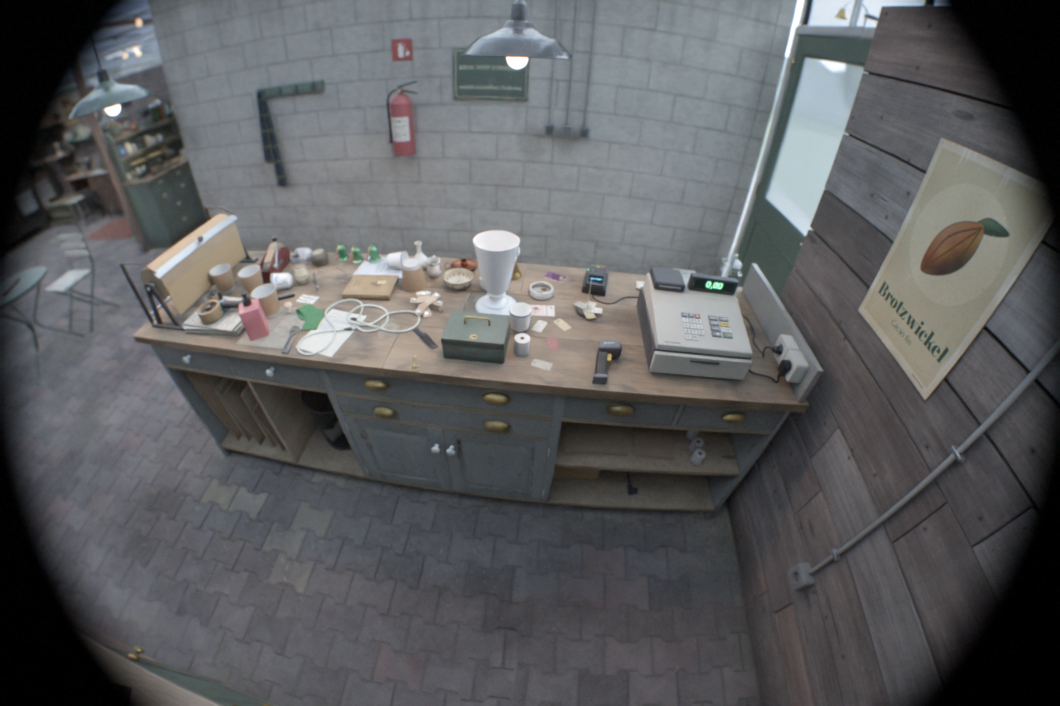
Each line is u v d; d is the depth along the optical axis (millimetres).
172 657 1137
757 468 1663
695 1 1988
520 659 1361
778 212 2377
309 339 1363
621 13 2102
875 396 994
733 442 1697
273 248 1653
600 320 1524
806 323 1403
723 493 1714
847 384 1132
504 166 2857
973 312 664
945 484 695
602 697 1249
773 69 2176
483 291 1635
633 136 2626
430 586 1571
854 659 824
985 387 624
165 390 2253
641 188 2869
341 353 1319
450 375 1271
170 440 1965
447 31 2252
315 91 2505
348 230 3286
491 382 1272
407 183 2989
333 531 1715
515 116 2612
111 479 1697
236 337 1351
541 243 3247
